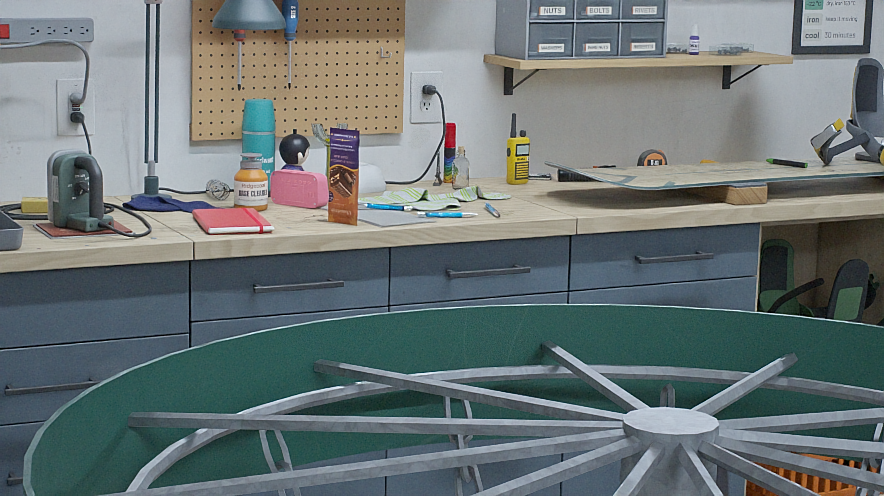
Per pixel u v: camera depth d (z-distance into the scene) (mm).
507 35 4305
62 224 3582
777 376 1006
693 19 4615
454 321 1039
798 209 4148
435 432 826
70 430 827
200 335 3589
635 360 1060
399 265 3754
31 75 3903
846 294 4404
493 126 4419
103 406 864
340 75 4193
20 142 3919
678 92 4636
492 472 3945
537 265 3900
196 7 4012
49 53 3912
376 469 768
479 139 4409
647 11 4357
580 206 4034
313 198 3907
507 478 3965
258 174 3854
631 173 4184
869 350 1018
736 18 4672
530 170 4487
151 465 826
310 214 3849
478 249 3829
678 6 4589
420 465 770
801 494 726
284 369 987
